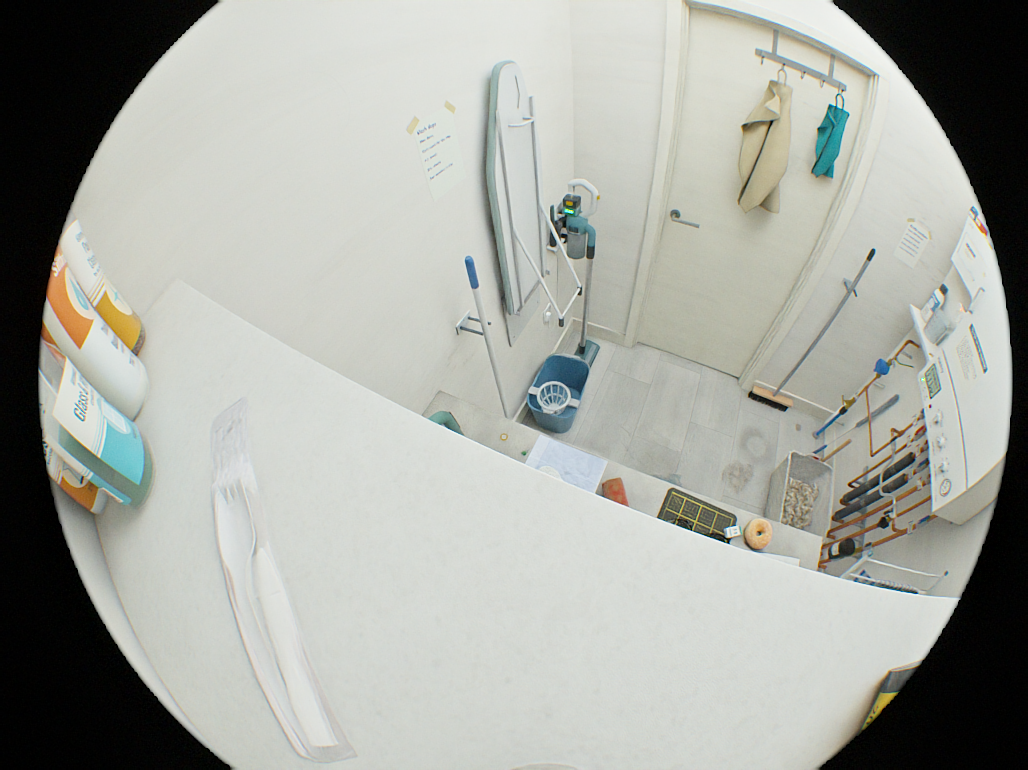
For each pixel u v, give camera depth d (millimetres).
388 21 414
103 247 193
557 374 2110
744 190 1214
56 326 80
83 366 120
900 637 68
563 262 1824
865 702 54
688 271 1709
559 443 993
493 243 1123
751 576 112
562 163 1367
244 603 109
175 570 118
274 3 209
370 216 640
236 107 292
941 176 481
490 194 931
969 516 381
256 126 341
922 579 529
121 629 72
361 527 138
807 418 1871
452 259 956
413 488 148
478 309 1016
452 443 159
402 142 622
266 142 372
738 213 1322
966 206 430
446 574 126
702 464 1801
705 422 1945
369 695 95
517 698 96
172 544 127
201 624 103
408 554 131
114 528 126
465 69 659
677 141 1201
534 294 1577
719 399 2023
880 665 64
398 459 156
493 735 87
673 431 1935
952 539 450
